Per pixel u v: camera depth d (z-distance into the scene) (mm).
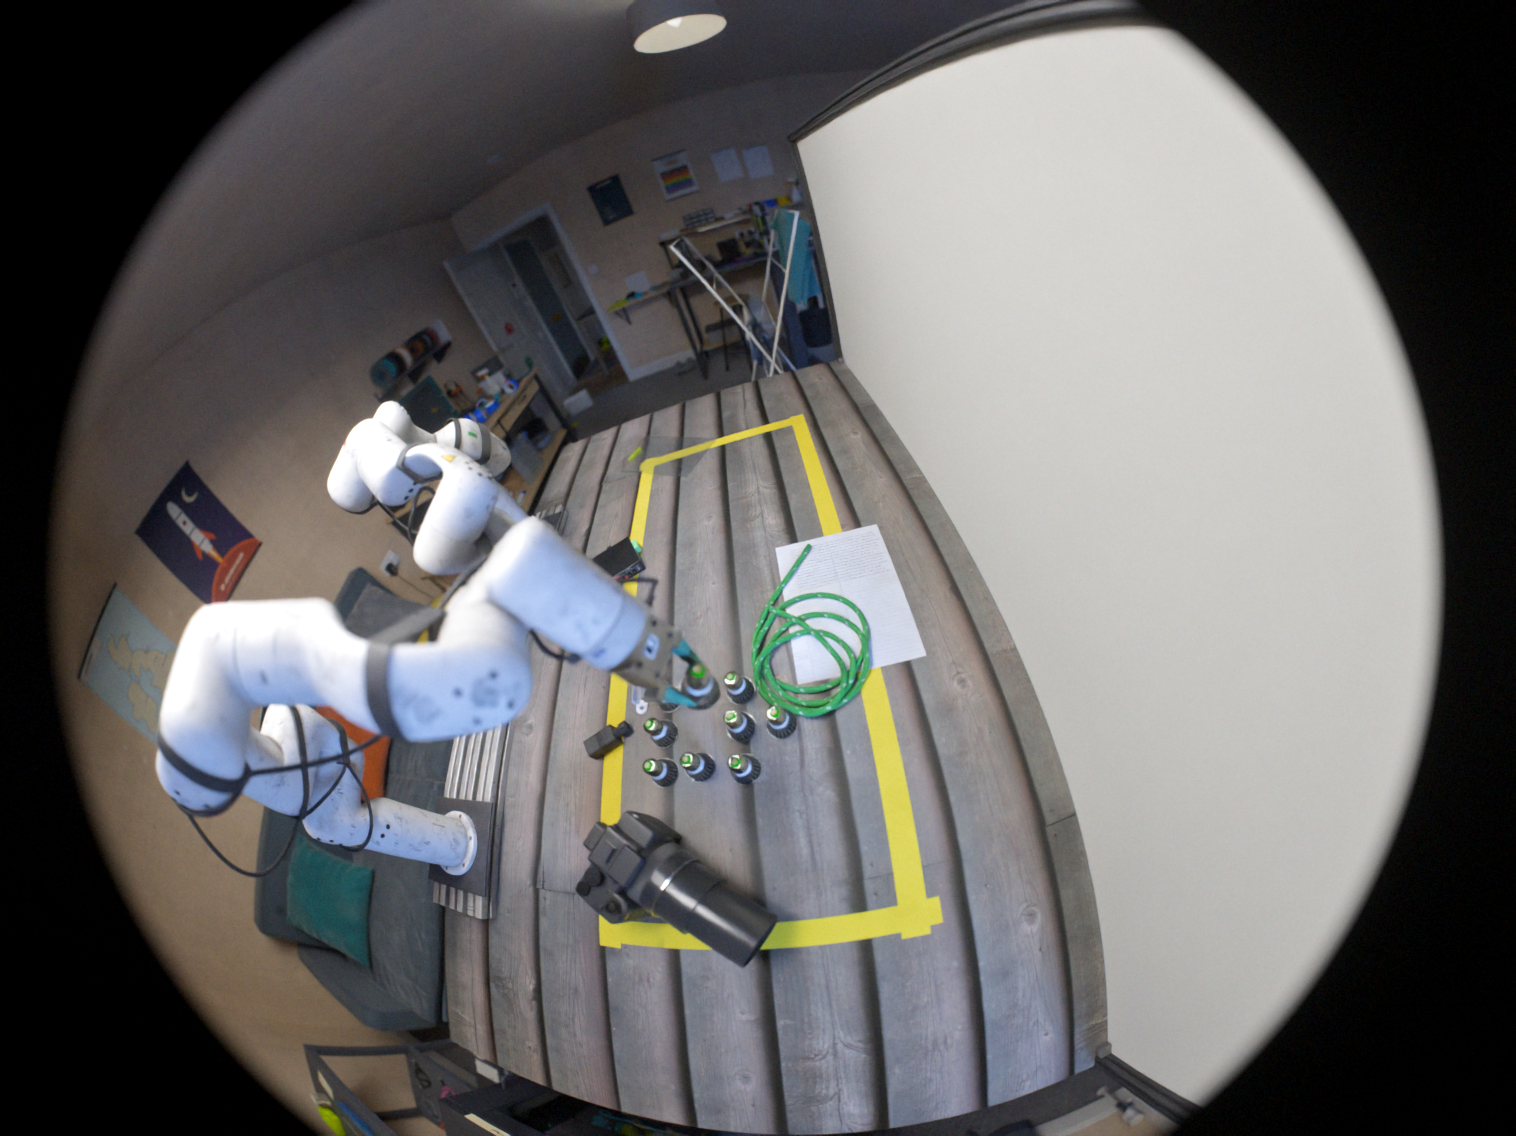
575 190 2246
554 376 3647
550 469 3108
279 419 1054
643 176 2248
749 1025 323
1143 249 126
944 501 738
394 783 1122
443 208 1801
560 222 2447
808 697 605
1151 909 183
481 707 225
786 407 1136
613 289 3062
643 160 2128
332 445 1422
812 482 898
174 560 501
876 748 528
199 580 636
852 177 523
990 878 370
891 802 476
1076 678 381
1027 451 401
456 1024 320
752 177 2333
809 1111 212
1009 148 178
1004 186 221
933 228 386
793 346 2740
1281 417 76
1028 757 447
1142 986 139
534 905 483
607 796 585
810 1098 228
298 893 573
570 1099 343
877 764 513
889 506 792
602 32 538
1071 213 169
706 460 1071
